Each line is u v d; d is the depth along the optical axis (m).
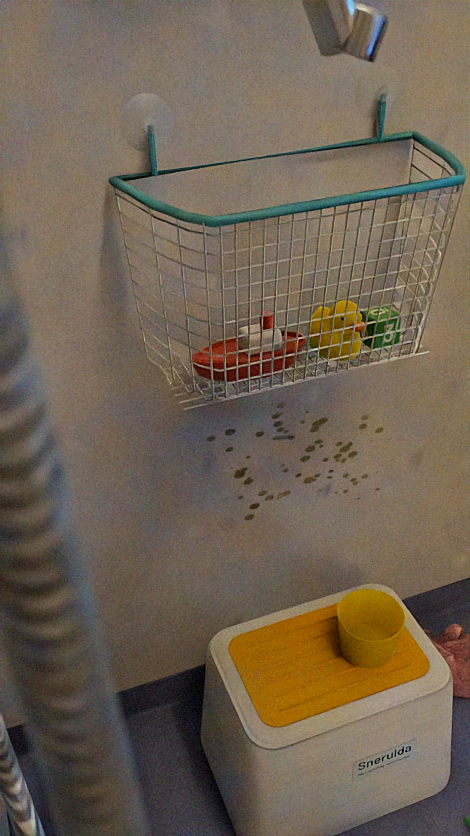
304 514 1.071
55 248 0.772
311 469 1.035
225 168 0.791
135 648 1.087
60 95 0.705
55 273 0.784
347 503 1.089
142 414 0.902
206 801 1.046
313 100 0.788
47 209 0.750
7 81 0.684
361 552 1.150
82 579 0.096
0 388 0.080
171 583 1.049
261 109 0.774
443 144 0.863
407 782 1.007
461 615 1.283
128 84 0.720
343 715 0.915
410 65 0.805
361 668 0.964
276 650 0.989
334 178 0.838
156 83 0.728
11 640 0.095
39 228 0.757
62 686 0.098
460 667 1.178
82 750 0.104
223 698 0.962
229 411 0.942
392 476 1.094
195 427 0.936
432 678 0.952
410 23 0.783
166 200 0.786
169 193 0.784
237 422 0.954
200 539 1.028
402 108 0.825
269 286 0.876
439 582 1.250
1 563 0.089
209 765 1.087
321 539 1.107
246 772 0.924
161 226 0.798
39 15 0.668
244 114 0.771
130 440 0.914
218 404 0.931
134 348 0.856
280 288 0.882
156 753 1.104
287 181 0.821
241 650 0.992
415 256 0.924
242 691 0.946
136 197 0.701
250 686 0.949
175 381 0.836
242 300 0.873
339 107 0.801
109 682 0.105
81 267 0.790
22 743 1.099
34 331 0.807
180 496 0.981
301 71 0.769
